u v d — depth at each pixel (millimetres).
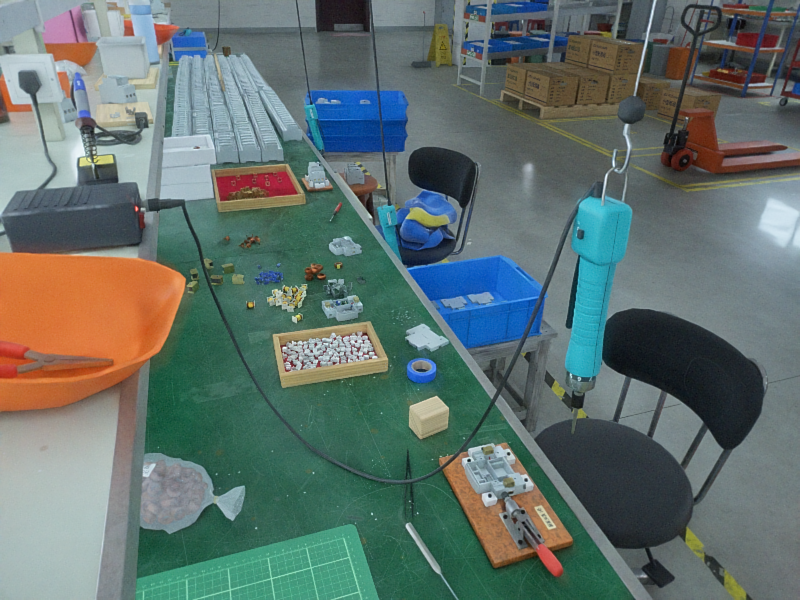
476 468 860
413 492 850
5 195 921
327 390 1048
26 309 570
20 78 1077
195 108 2841
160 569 735
